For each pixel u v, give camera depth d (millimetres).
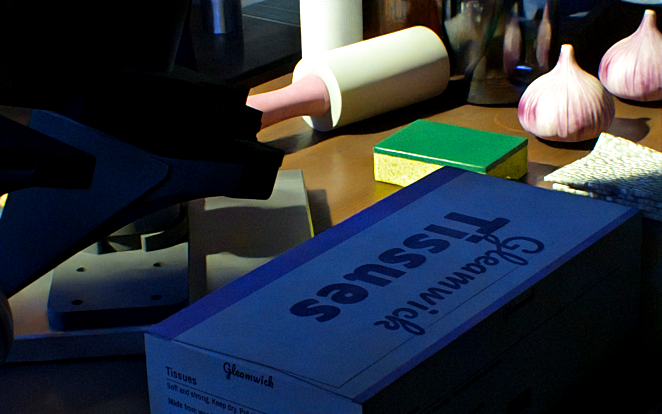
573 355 777
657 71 1138
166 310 832
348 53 1127
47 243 588
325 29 1188
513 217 802
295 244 919
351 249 774
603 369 807
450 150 1025
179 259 882
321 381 656
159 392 711
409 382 664
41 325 837
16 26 501
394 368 665
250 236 932
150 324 834
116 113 497
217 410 692
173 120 512
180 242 902
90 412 787
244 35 2831
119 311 830
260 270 755
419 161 1022
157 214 894
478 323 699
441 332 692
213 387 688
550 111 1070
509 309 718
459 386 697
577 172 1008
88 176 488
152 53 522
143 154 565
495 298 720
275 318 710
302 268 756
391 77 1133
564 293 757
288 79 1243
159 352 702
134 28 515
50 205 589
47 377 821
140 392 803
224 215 961
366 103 1125
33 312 852
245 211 966
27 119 2470
